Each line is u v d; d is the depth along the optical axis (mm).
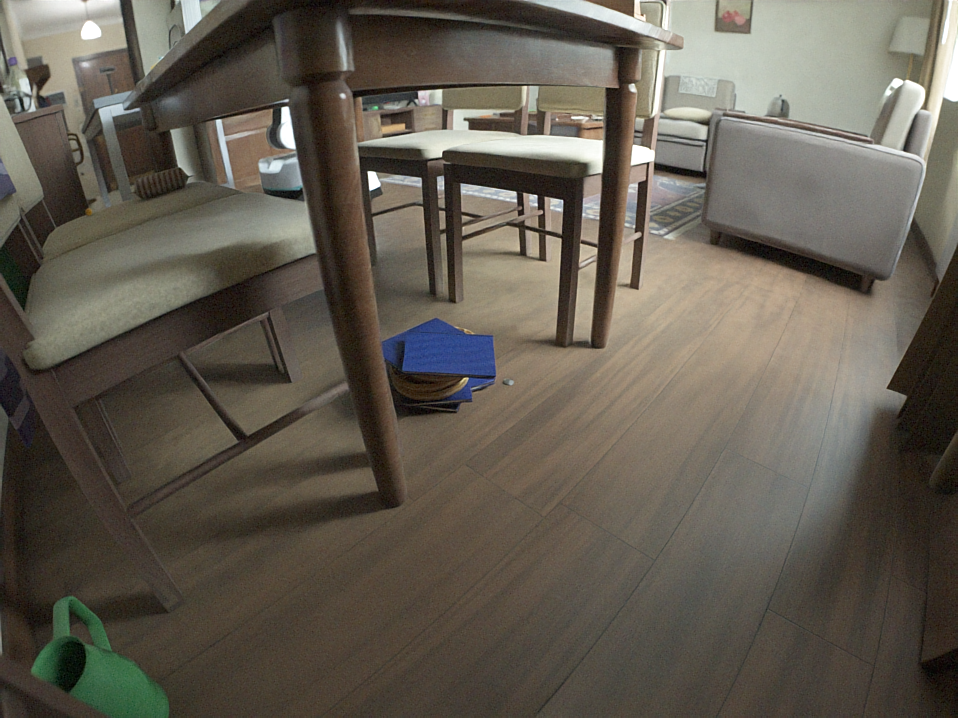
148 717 392
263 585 622
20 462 790
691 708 453
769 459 805
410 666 527
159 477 806
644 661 516
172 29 674
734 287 1495
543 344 1195
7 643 410
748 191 1621
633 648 533
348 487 800
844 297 1440
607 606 591
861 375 1022
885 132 1246
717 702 453
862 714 393
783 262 1729
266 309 561
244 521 726
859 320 1286
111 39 4468
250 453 873
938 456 747
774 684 457
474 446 885
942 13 1346
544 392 1023
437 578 644
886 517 647
